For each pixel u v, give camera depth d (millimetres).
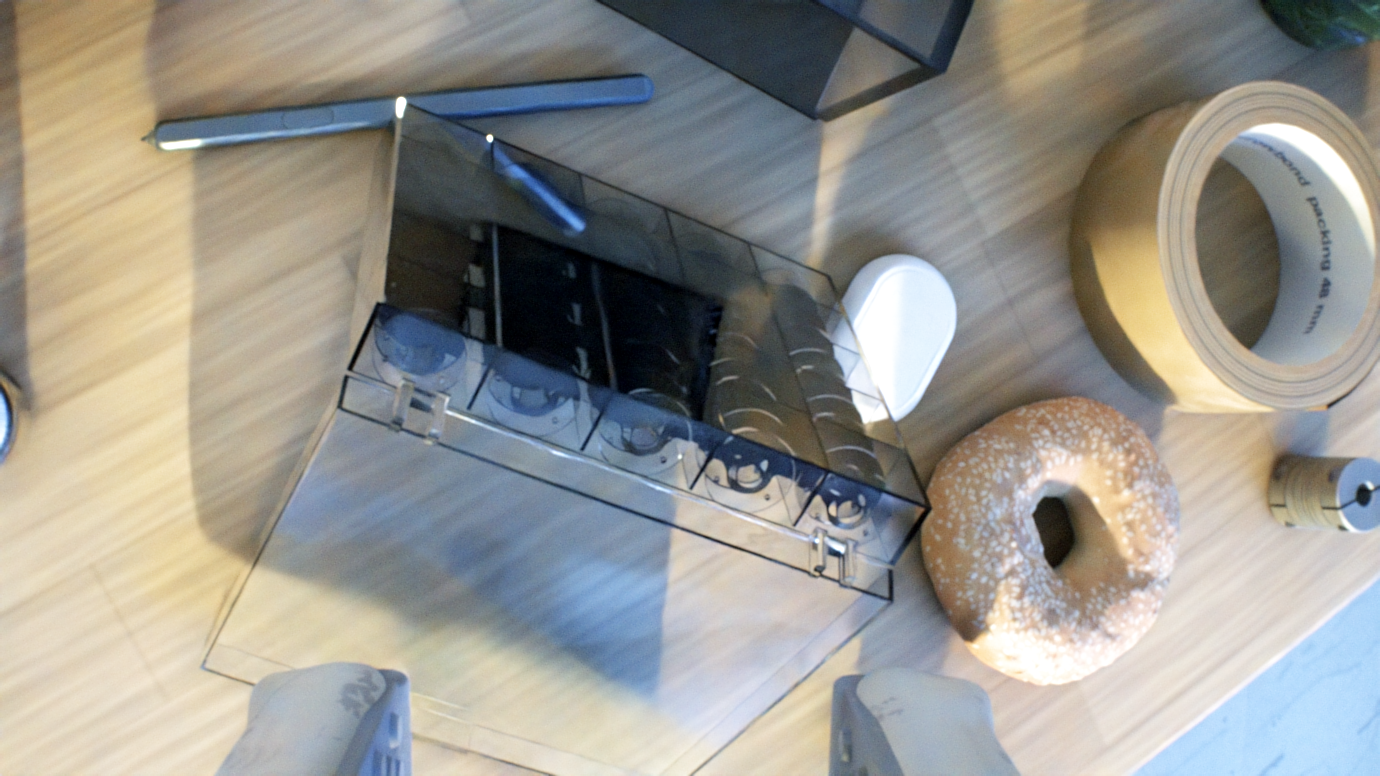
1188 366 472
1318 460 513
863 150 483
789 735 471
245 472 423
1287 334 516
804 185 476
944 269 490
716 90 468
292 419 428
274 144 428
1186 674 517
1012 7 501
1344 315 494
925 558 476
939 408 489
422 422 439
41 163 408
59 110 409
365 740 123
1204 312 464
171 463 417
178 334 419
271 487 426
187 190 420
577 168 454
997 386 495
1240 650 524
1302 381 476
